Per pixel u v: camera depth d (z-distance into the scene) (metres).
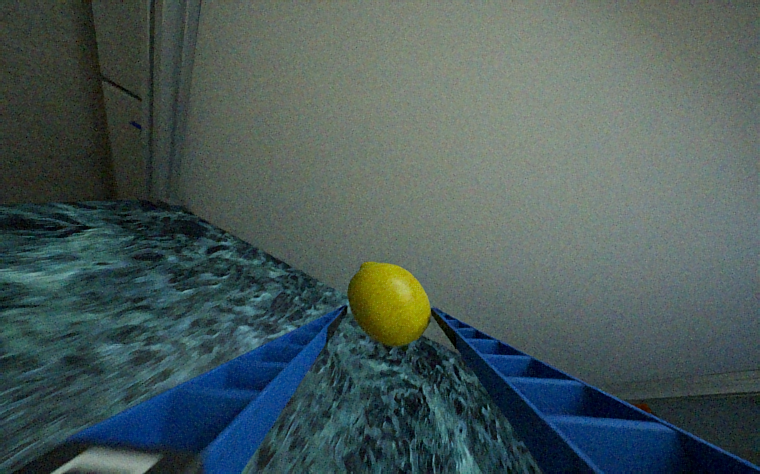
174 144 0.342
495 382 0.056
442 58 0.221
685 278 0.305
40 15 0.375
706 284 0.303
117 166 0.581
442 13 0.202
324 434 0.243
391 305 0.113
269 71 0.263
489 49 0.210
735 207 0.243
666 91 0.201
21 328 0.187
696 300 0.321
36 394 0.163
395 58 0.229
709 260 0.283
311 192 0.355
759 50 0.176
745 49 0.177
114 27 0.377
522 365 0.063
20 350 0.176
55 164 0.548
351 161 0.308
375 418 0.291
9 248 0.230
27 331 0.187
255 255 0.449
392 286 0.122
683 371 0.417
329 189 0.344
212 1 0.234
